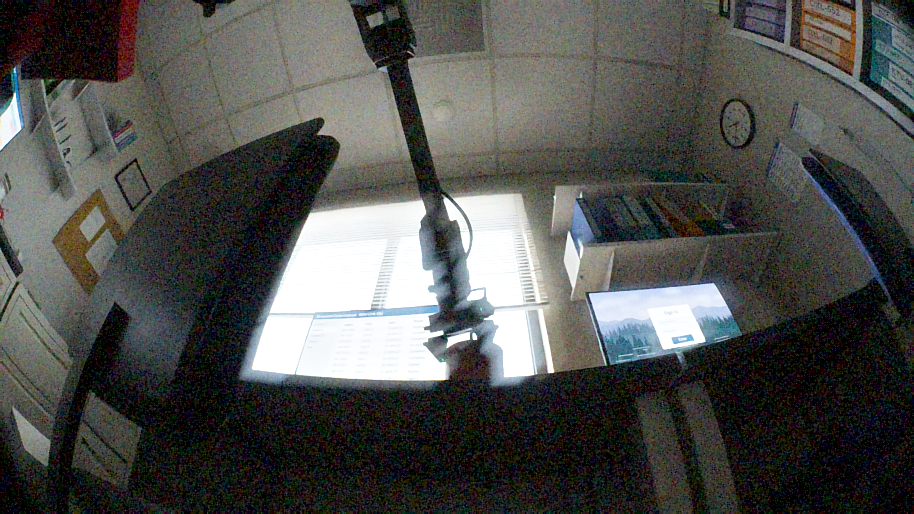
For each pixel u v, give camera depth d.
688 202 1.370
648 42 1.383
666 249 1.043
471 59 1.549
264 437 0.590
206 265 0.184
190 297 0.164
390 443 0.476
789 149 0.896
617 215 1.152
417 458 0.560
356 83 1.611
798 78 0.693
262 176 0.258
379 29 0.443
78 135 0.765
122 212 1.294
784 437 0.535
